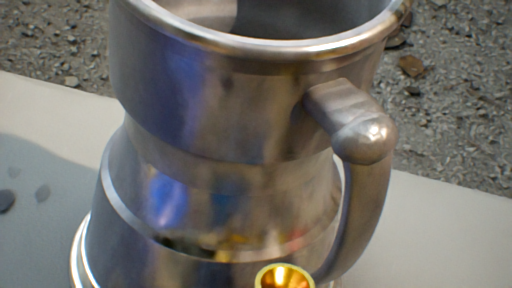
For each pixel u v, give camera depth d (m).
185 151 0.435
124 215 0.469
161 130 0.434
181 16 0.485
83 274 0.500
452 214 0.561
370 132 0.404
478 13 1.983
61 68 1.781
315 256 0.479
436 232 0.553
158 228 0.463
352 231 0.422
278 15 0.490
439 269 0.539
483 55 1.914
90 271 0.496
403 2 0.423
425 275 0.535
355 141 0.403
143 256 0.468
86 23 1.853
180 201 0.456
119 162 0.474
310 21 0.486
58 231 0.527
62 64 1.786
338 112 0.408
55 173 0.549
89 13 1.869
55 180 0.546
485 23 1.968
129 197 0.469
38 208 0.534
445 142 1.774
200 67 0.411
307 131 0.431
